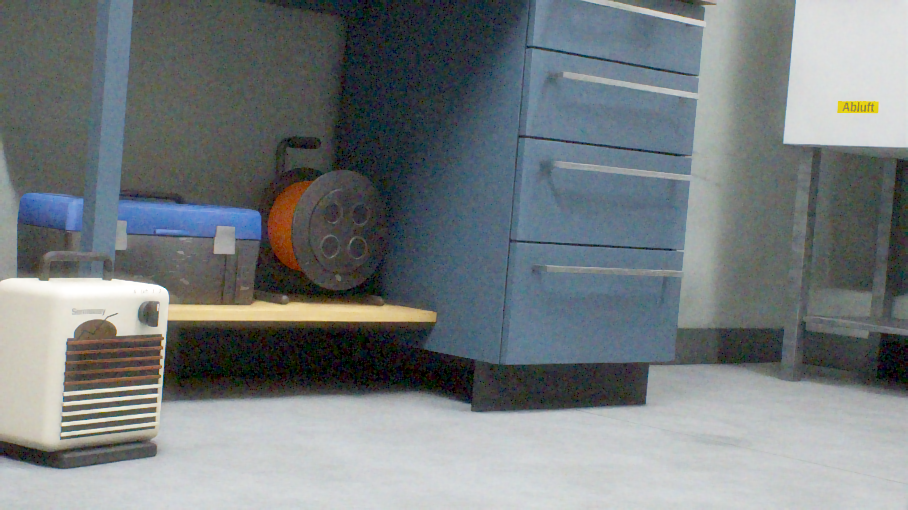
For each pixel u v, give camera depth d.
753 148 4.276
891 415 3.374
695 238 4.137
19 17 2.779
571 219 2.926
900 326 3.810
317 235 2.893
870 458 2.716
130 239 2.607
